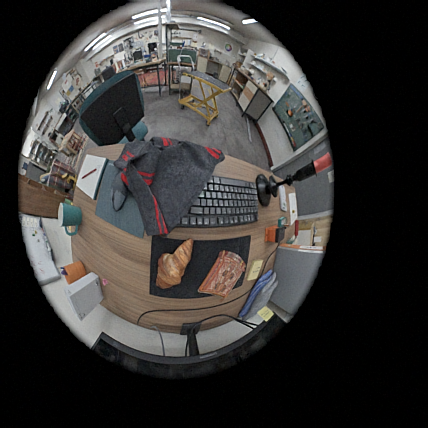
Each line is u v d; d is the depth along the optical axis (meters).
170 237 0.205
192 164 0.236
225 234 0.207
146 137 1.166
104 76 0.608
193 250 0.194
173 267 0.143
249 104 1.103
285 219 0.174
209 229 0.211
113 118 0.326
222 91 0.649
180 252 0.166
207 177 0.217
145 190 0.204
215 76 2.036
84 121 0.186
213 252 0.192
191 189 0.209
